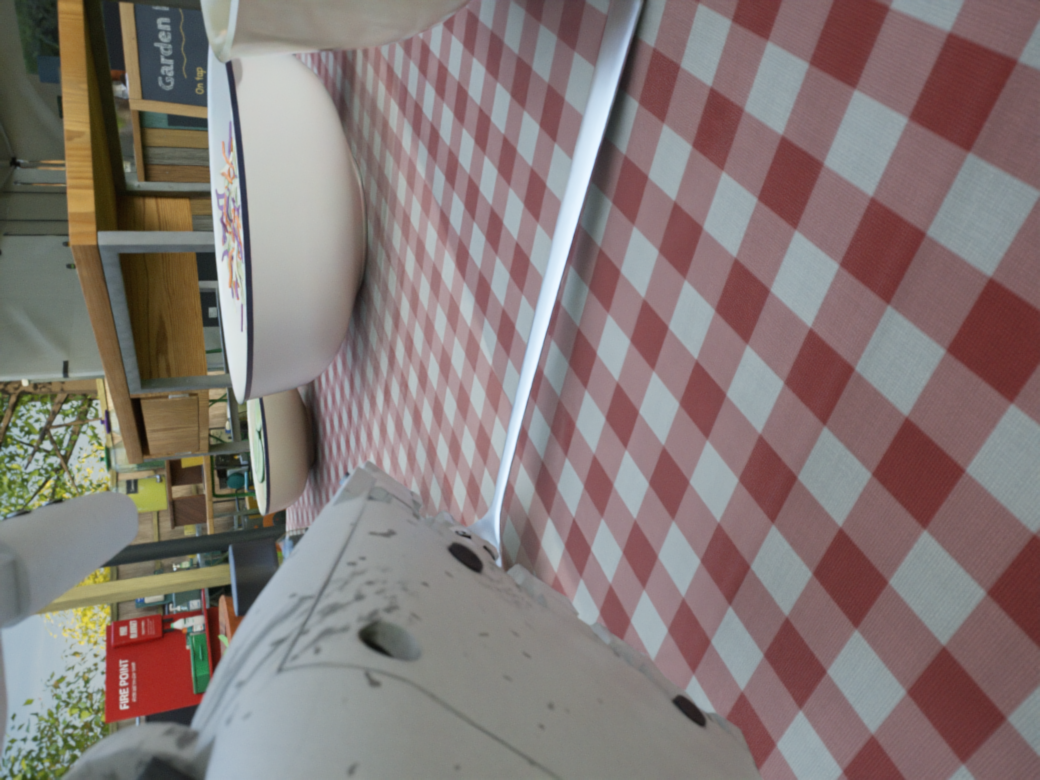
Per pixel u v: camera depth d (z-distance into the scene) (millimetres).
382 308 521
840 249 165
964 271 140
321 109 480
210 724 72
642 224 233
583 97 258
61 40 1280
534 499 319
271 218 448
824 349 172
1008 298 134
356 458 633
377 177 505
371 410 572
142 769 70
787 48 175
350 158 510
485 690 80
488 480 366
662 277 225
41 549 118
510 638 96
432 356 430
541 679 91
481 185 345
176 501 4018
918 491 153
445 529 122
